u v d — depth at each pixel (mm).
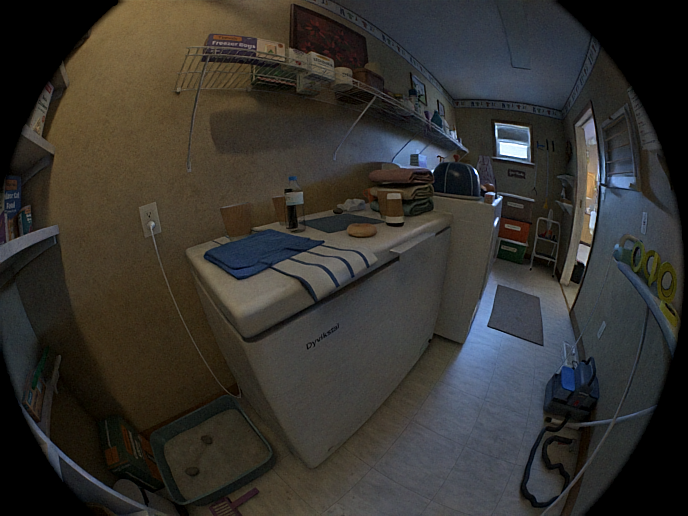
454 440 689
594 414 323
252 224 887
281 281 366
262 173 850
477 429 704
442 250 942
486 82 1547
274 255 476
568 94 777
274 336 349
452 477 521
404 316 768
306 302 380
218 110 608
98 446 241
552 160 1733
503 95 1715
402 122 1379
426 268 820
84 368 361
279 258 456
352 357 563
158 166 525
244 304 303
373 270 557
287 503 485
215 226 765
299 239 556
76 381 309
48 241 212
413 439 745
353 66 973
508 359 1050
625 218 393
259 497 493
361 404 723
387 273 582
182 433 651
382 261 538
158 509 195
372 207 966
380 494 521
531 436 536
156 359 652
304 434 499
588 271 988
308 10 582
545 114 1479
